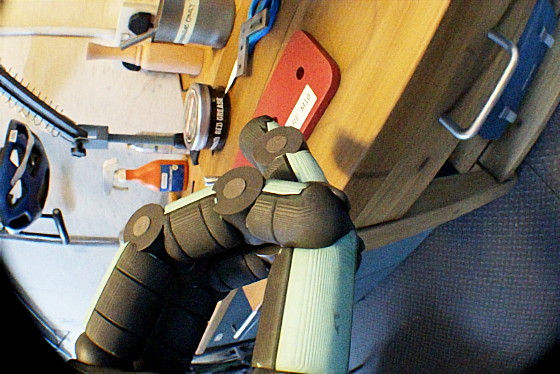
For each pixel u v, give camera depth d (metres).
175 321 0.098
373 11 0.180
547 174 0.713
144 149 0.599
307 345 0.066
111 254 0.967
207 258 0.118
